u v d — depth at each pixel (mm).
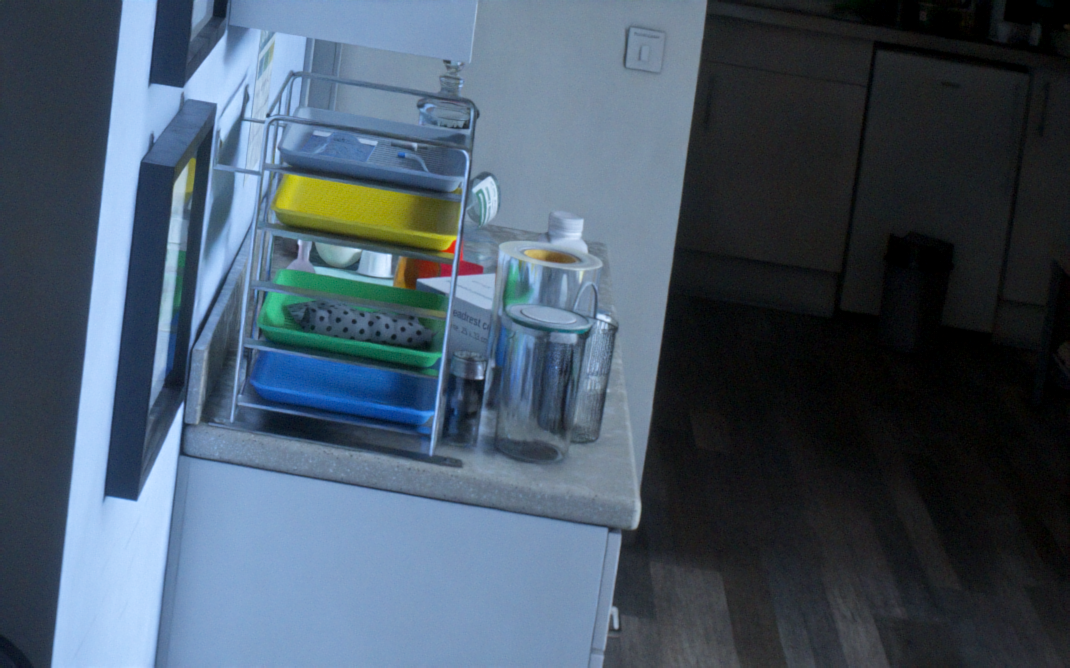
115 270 2733
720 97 9357
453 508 3635
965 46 9191
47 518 2598
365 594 3662
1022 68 9292
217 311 3868
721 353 8735
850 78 9293
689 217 9410
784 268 9449
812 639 6172
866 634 6246
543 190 6640
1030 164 9238
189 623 3698
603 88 6597
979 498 7465
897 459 7760
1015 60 9173
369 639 3667
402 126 3974
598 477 3678
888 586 6613
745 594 6431
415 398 3806
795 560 6732
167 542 3679
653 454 7504
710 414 7990
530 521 3624
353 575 3662
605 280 4862
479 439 3783
